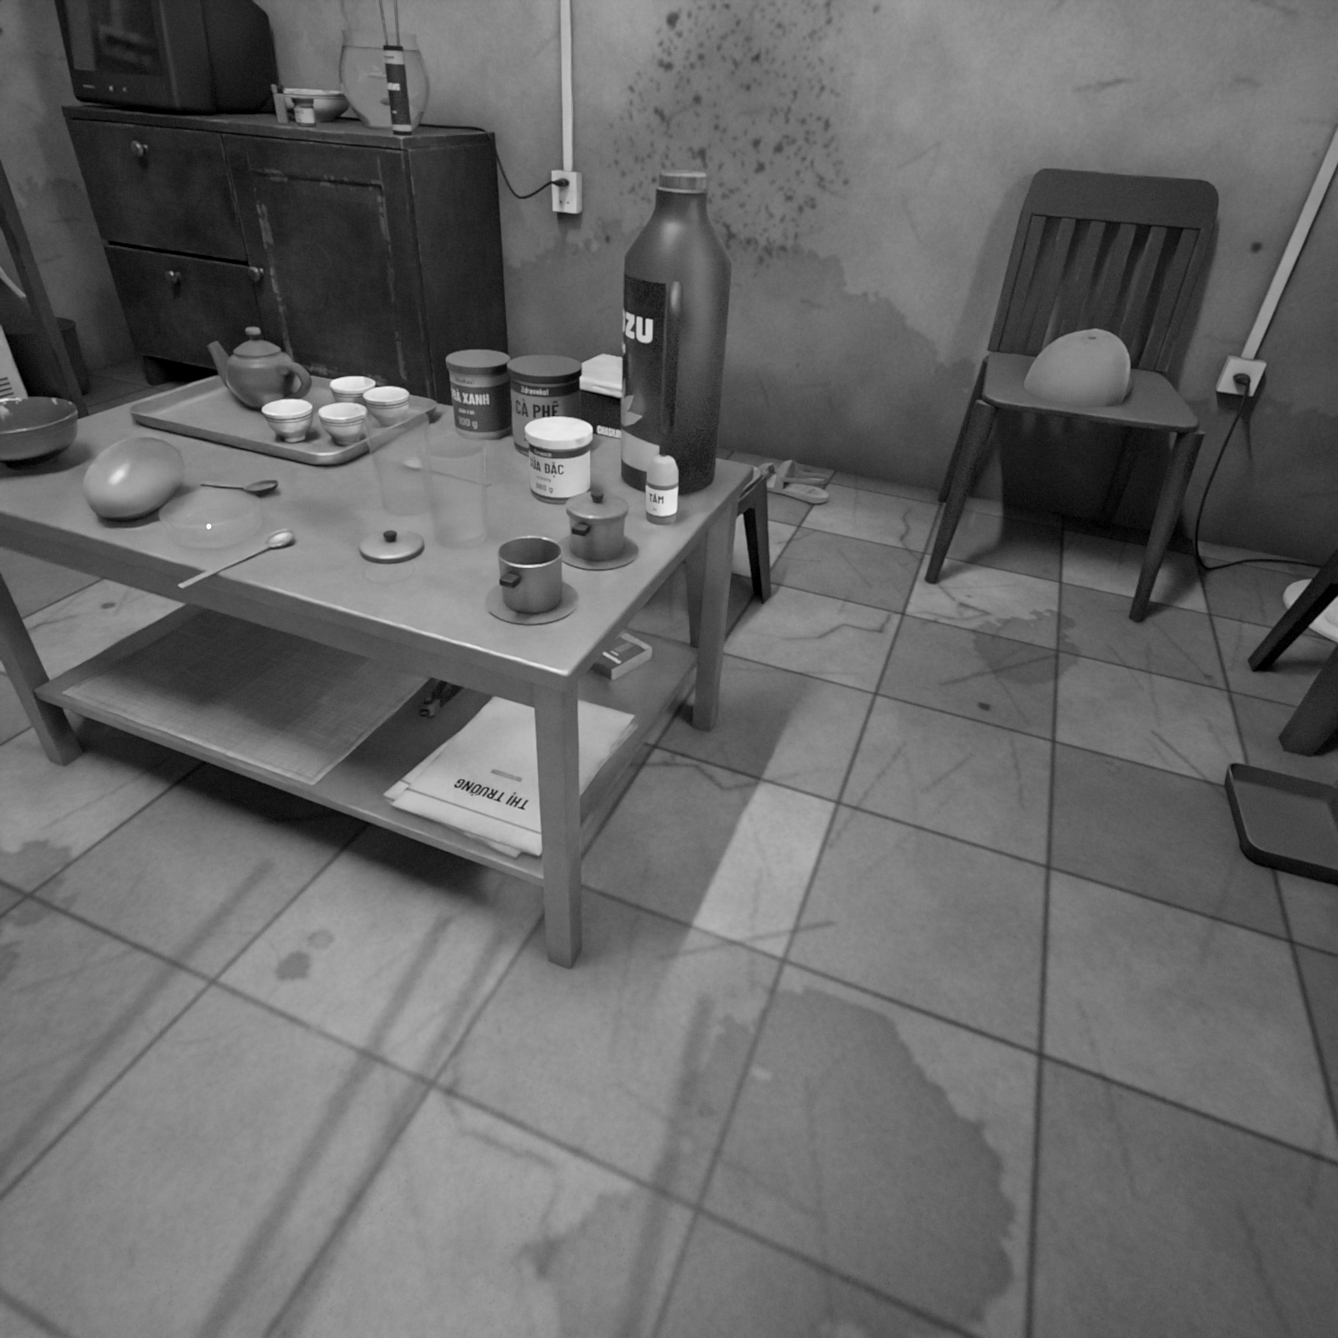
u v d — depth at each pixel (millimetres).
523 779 1064
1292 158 1673
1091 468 2104
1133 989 1027
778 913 1095
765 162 2029
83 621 1566
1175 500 1628
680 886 1123
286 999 962
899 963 1041
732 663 1557
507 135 2227
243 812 1194
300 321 2294
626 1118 871
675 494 983
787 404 2313
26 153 2431
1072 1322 745
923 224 1971
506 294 2461
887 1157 852
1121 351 1618
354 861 1131
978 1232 800
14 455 997
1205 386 1924
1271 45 1603
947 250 1980
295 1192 799
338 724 1144
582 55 2061
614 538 901
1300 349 1824
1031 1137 875
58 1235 761
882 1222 803
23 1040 908
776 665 1558
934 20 1773
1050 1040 966
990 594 1818
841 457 2332
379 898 1083
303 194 2093
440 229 2126
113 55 2114
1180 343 1900
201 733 1116
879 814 1252
